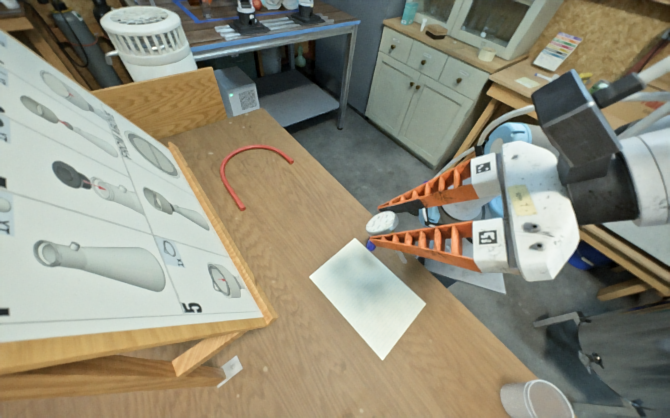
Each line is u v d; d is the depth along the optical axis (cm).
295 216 68.4
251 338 49.3
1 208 14.5
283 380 45.5
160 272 22.0
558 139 14.1
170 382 27.4
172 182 39.6
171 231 28.6
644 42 129.1
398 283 58.8
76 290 14.7
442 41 161.3
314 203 71.8
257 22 137.8
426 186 28.5
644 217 15.1
